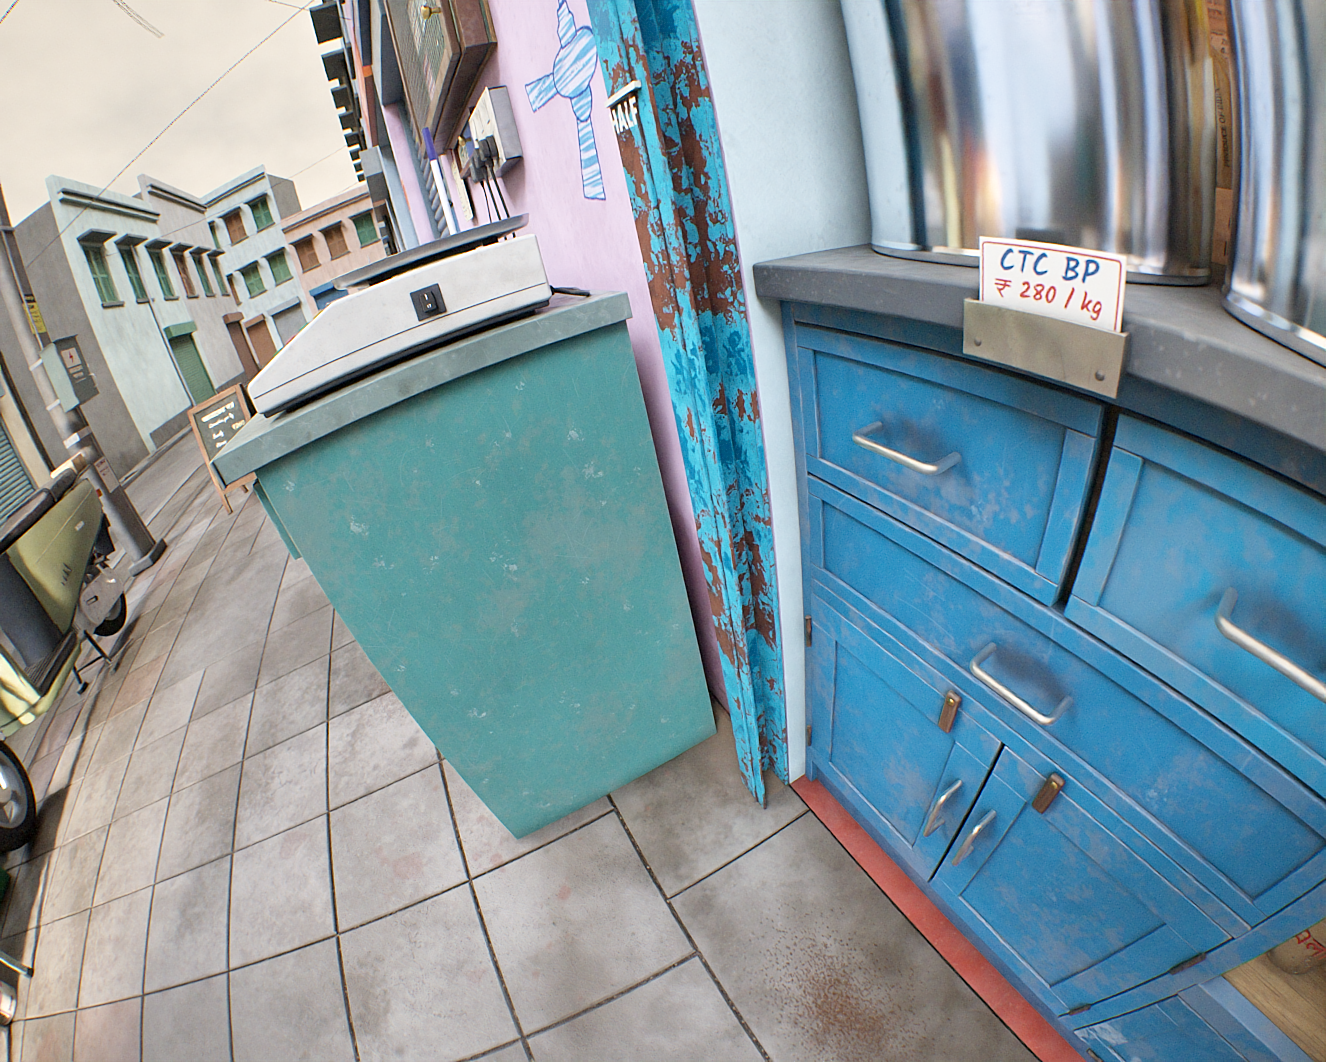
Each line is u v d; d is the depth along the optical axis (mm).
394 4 858
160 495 4172
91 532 1602
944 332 297
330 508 483
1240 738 185
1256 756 173
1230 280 159
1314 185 79
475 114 723
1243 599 175
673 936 673
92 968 540
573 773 834
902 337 331
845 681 617
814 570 573
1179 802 233
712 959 634
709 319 463
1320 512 124
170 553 2545
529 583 640
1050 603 302
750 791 852
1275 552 153
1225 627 165
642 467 645
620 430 609
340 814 928
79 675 1465
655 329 599
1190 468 184
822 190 401
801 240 415
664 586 746
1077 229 220
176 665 1495
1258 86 84
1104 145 184
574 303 529
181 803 965
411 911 744
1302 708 147
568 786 844
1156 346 163
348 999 605
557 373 543
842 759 710
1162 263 210
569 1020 582
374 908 749
